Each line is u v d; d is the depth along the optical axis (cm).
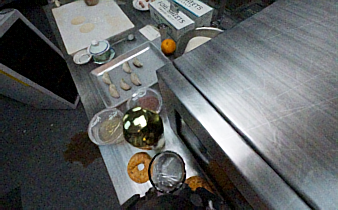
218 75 17.5
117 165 42.0
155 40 68.6
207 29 58.5
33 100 138.2
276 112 14.6
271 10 22.9
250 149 13.1
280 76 16.7
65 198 116.8
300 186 11.5
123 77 58.6
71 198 116.4
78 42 70.6
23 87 115.1
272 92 15.8
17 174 129.3
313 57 17.6
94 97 54.9
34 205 116.5
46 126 150.4
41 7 276.3
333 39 18.8
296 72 16.8
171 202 10.7
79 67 63.8
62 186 121.2
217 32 57.8
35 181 125.1
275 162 12.4
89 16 81.5
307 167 12.1
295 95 15.4
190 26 62.1
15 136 147.8
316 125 13.7
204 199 17.1
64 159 132.0
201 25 66.5
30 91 121.0
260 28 21.1
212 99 16.0
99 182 120.0
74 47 69.0
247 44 19.7
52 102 141.0
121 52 66.4
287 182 12.0
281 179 11.9
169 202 10.7
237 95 15.9
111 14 80.9
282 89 15.8
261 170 12.2
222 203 14.7
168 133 45.5
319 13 21.4
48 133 146.3
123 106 51.9
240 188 14.8
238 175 13.0
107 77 57.2
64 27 77.8
